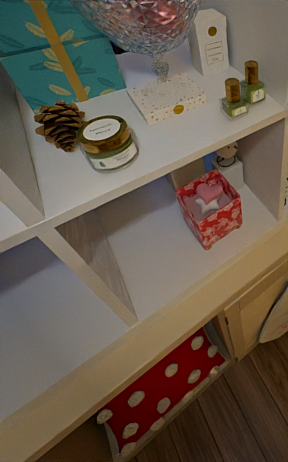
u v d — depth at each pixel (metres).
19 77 0.415
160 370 0.876
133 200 0.768
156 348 0.568
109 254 0.610
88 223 0.551
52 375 0.498
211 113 0.482
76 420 0.492
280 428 1.000
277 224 0.741
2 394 0.476
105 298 0.462
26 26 0.393
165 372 0.879
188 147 0.420
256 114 0.488
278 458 0.948
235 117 0.478
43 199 0.341
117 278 0.565
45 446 0.471
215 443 0.965
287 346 1.177
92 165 0.384
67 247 0.362
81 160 0.390
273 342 1.184
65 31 0.424
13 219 0.320
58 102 0.400
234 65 0.592
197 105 0.490
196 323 0.605
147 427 0.886
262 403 1.045
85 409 0.499
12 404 0.468
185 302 0.632
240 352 1.015
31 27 0.397
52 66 0.433
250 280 0.675
